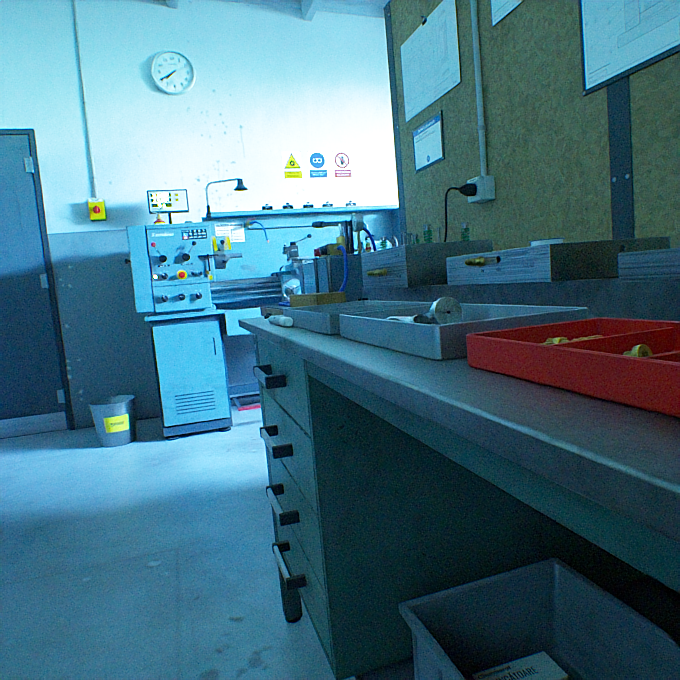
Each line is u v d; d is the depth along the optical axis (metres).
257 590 1.480
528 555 0.906
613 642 0.745
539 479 0.269
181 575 1.592
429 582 0.848
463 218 1.754
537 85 1.336
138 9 3.459
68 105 3.382
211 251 3.165
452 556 0.857
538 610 0.855
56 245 3.432
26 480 2.585
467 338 0.378
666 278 0.436
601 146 1.163
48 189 3.389
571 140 1.248
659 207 1.042
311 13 3.703
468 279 0.782
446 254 1.009
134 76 3.489
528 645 0.855
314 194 3.937
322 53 3.865
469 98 1.635
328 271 1.095
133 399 3.140
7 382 3.410
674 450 0.185
